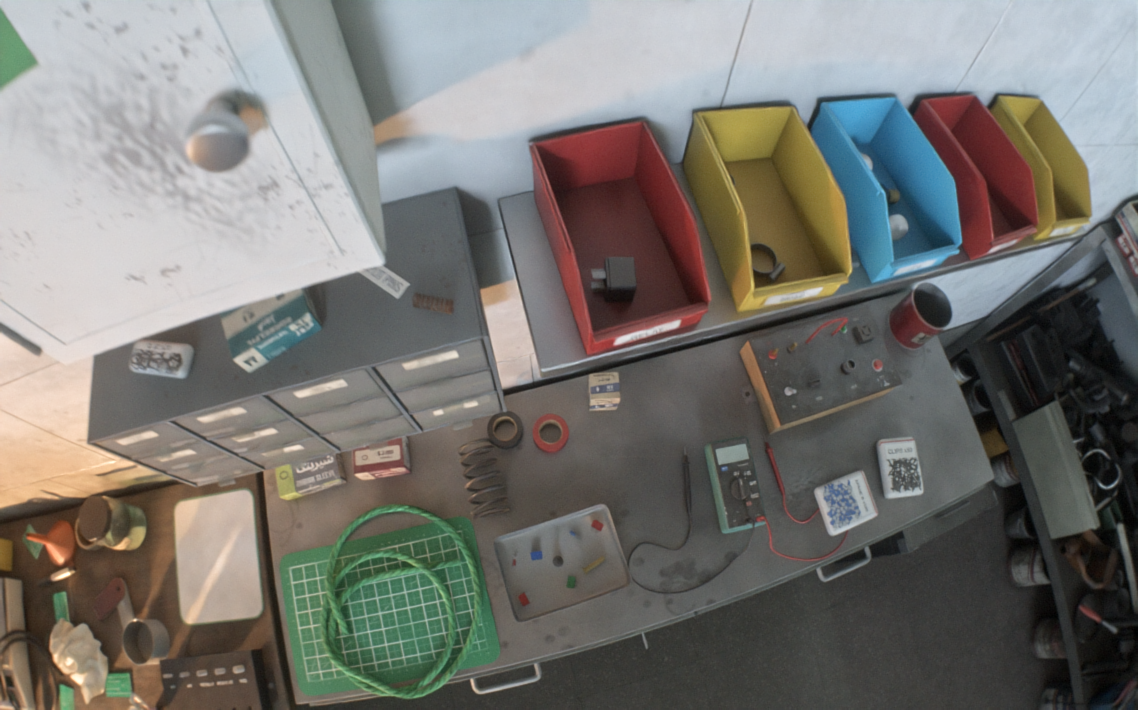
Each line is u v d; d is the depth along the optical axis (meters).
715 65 0.423
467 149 0.447
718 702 1.537
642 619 0.829
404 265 0.452
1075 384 1.600
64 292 0.258
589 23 0.361
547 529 0.883
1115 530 1.311
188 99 0.192
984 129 0.504
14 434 0.603
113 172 0.206
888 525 0.876
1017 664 1.502
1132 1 0.348
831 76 0.457
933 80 0.480
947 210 0.461
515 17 0.342
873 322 0.958
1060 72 0.481
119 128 0.187
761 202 0.511
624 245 0.490
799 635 1.608
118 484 0.895
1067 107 0.554
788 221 0.503
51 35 0.135
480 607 0.826
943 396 0.967
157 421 0.399
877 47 0.428
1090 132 0.626
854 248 0.496
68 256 0.236
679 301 0.469
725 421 0.952
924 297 0.991
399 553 0.851
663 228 0.482
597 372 0.987
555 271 0.484
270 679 0.810
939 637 1.573
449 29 0.337
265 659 0.826
